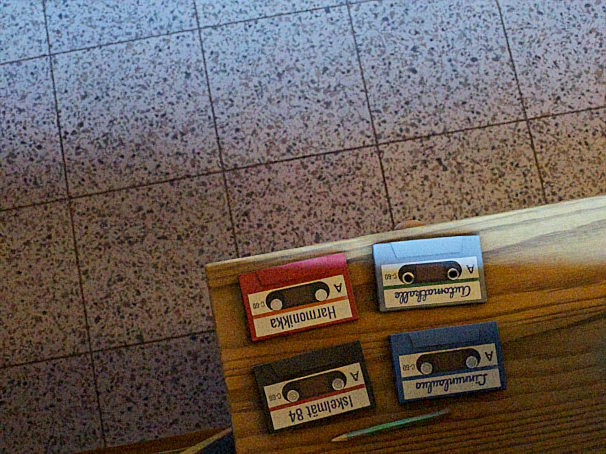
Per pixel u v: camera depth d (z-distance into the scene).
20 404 1.658
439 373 0.837
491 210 1.731
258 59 1.777
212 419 1.658
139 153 1.742
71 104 1.757
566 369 0.848
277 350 0.849
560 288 0.862
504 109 1.766
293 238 1.717
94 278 1.700
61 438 1.649
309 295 0.847
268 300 0.846
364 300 0.857
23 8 1.791
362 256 0.865
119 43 1.782
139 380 1.669
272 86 1.768
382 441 0.835
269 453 0.832
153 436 1.652
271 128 1.754
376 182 1.738
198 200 1.728
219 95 1.764
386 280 0.851
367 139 1.752
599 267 0.865
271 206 1.727
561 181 1.743
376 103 1.765
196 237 1.715
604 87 1.777
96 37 1.782
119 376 1.670
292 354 0.848
